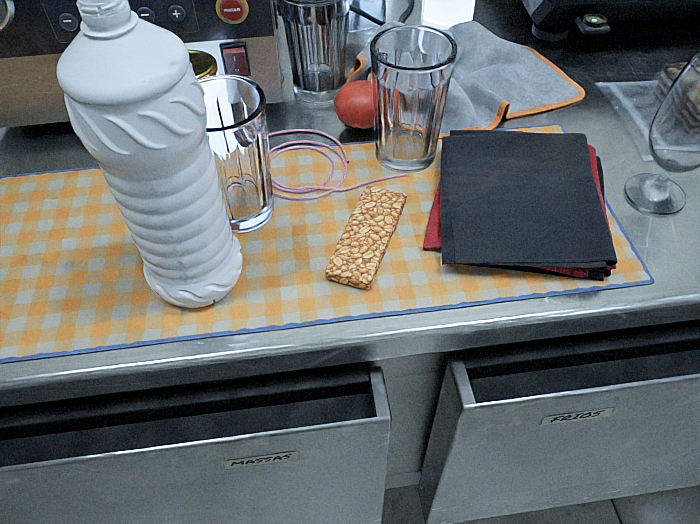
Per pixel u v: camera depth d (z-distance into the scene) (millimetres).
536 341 563
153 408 505
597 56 750
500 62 730
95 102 333
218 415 524
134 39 333
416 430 693
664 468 724
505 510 774
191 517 621
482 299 502
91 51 329
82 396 486
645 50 759
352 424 493
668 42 771
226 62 607
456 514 756
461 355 564
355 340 480
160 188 389
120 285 517
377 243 524
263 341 479
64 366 466
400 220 564
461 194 553
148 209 402
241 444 492
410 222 562
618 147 633
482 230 522
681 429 618
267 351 475
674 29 792
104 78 329
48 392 473
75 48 335
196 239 437
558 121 663
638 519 1046
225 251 474
